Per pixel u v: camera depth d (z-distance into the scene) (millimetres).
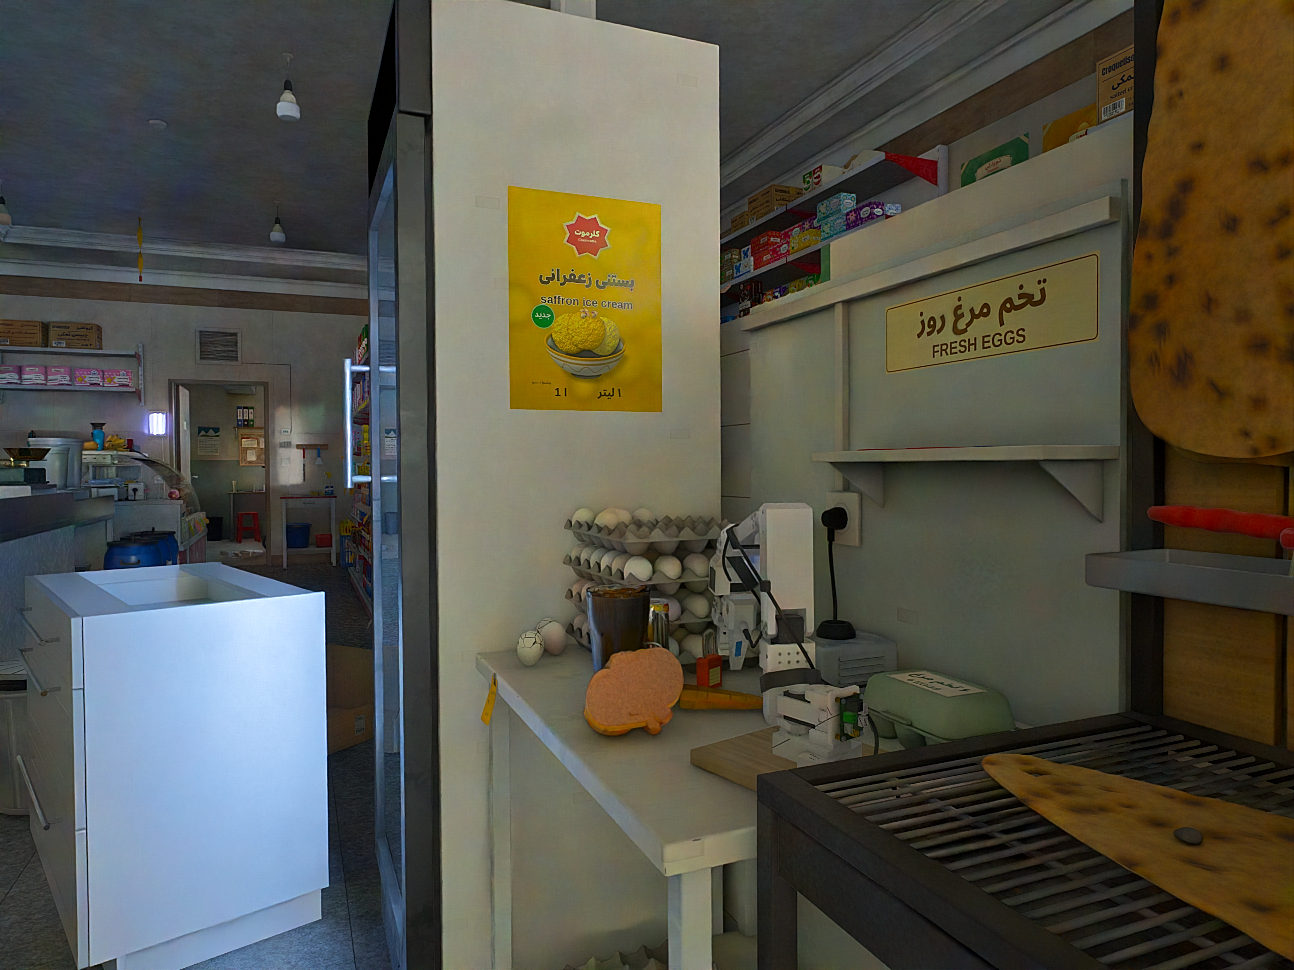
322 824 2021
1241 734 778
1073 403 952
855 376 1319
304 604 1988
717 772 851
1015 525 1030
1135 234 854
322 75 4895
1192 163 748
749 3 4161
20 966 1883
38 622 2117
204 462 13056
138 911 1767
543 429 1533
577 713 1072
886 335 1248
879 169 4742
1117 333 900
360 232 8170
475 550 1489
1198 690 814
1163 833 566
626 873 1611
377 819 1977
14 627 3235
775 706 891
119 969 1746
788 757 853
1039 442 996
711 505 1669
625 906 1611
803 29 4413
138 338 9018
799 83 5038
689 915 719
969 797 648
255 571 9053
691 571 1244
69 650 1709
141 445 9044
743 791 812
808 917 1462
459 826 1485
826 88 5072
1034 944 446
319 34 4431
